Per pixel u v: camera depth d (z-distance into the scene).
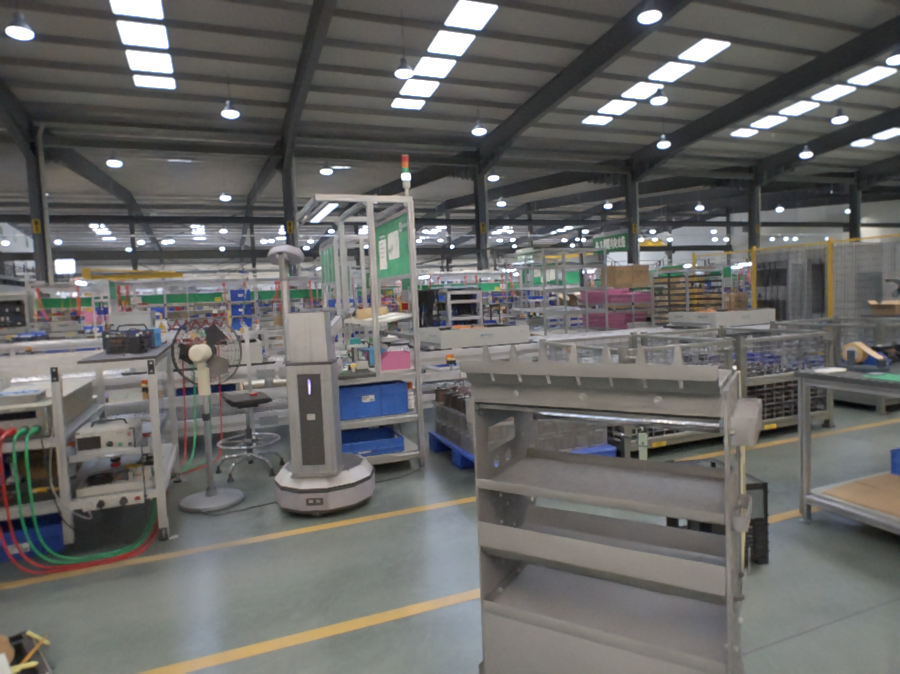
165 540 3.183
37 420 3.008
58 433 2.985
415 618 2.301
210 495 3.737
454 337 5.836
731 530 1.394
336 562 2.826
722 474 1.641
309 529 3.250
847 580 2.448
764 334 7.357
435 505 3.539
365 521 3.334
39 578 2.791
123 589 2.646
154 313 10.511
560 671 1.566
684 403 1.342
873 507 2.788
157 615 2.409
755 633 2.105
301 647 2.141
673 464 1.711
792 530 2.964
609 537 1.778
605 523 1.813
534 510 1.939
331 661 2.050
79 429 3.316
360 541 3.060
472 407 1.647
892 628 2.100
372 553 2.909
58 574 2.825
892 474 3.196
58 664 2.102
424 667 1.994
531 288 9.975
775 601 2.311
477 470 1.658
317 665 2.031
